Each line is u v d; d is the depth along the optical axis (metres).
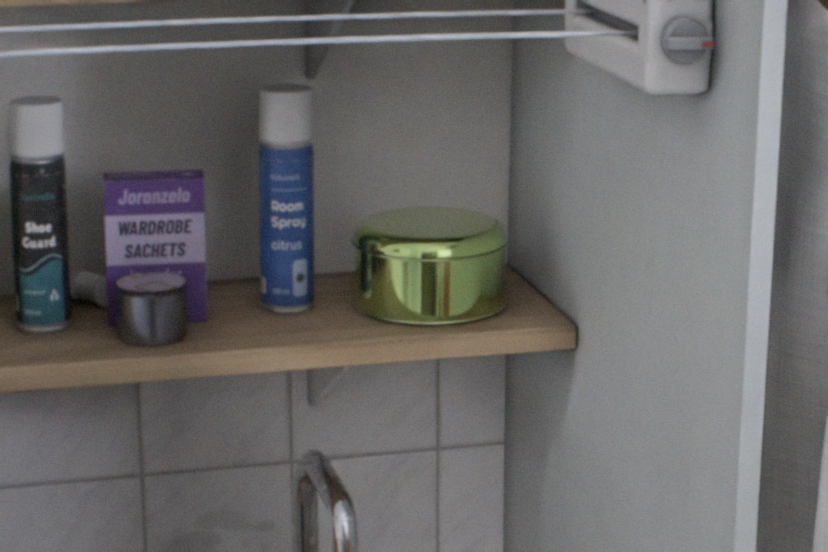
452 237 1.825
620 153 1.724
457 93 1.982
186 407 1.968
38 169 1.712
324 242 1.976
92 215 1.876
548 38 1.880
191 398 1.968
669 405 1.665
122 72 1.845
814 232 1.584
